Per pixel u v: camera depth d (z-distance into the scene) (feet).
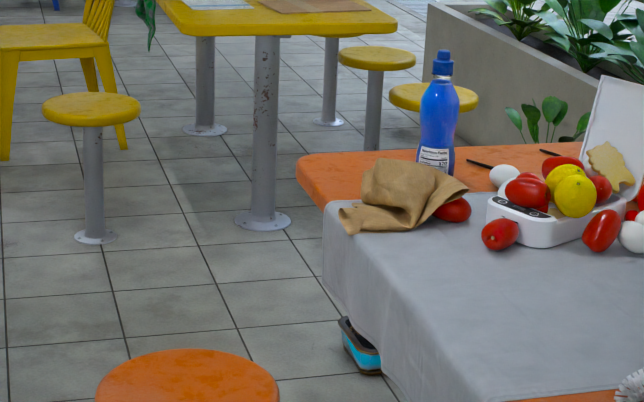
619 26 13.037
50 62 19.126
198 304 10.376
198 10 11.014
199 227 12.205
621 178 5.830
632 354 4.449
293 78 18.771
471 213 5.900
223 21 10.540
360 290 5.465
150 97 17.234
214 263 11.294
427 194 5.720
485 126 15.033
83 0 24.769
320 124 16.171
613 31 13.116
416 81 18.943
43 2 24.352
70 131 15.369
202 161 14.376
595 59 13.188
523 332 4.597
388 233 5.582
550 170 5.786
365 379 9.173
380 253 5.310
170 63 19.421
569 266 5.268
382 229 5.575
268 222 12.330
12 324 9.820
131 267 11.108
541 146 7.126
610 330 4.647
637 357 4.426
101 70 14.266
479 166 6.679
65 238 11.741
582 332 4.619
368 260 5.340
